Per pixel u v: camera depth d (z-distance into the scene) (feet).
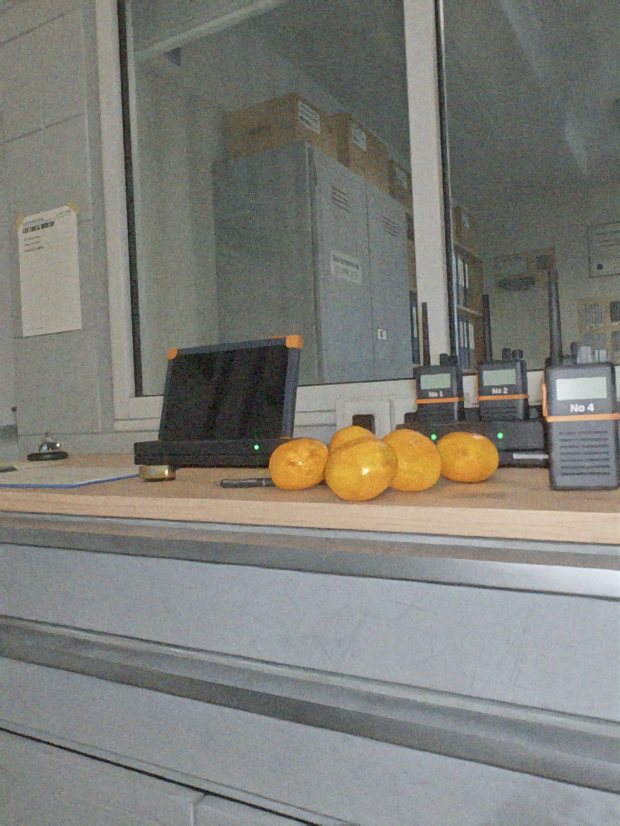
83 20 5.130
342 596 1.902
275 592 2.014
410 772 1.812
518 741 1.579
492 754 1.596
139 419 5.101
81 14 5.122
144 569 2.274
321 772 1.950
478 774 1.720
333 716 1.809
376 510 1.837
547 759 1.536
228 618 2.103
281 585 2.003
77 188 5.176
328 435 4.140
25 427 5.543
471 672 1.723
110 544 2.207
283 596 2.000
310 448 2.207
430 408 2.926
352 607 1.887
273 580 2.017
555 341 1.986
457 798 1.749
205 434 3.493
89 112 5.146
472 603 1.717
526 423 2.605
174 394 3.666
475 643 1.716
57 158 5.279
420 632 1.789
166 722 2.241
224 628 2.112
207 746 2.157
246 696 1.951
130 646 2.315
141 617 2.286
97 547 2.234
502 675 1.683
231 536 2.033
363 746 1.880
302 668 2.004
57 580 2.491
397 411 3.591
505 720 1.666
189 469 3.310
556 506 1.671
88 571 2.409
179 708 2.212
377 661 1.853
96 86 5.219
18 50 5.477
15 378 5.591
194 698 2.179
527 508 1.661
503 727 1.639
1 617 2.673
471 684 1.723
